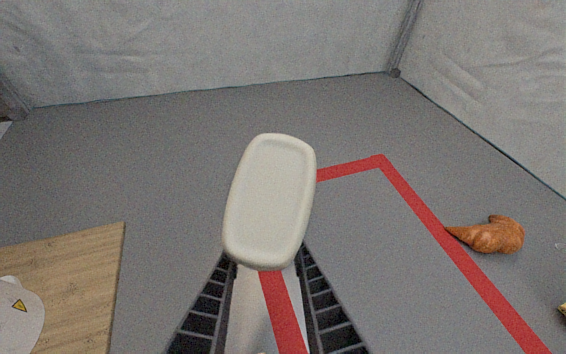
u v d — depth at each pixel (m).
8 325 0.309
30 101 0.710
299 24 0.793
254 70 0.856
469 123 0.768
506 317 0.398
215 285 0.131
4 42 0.606
